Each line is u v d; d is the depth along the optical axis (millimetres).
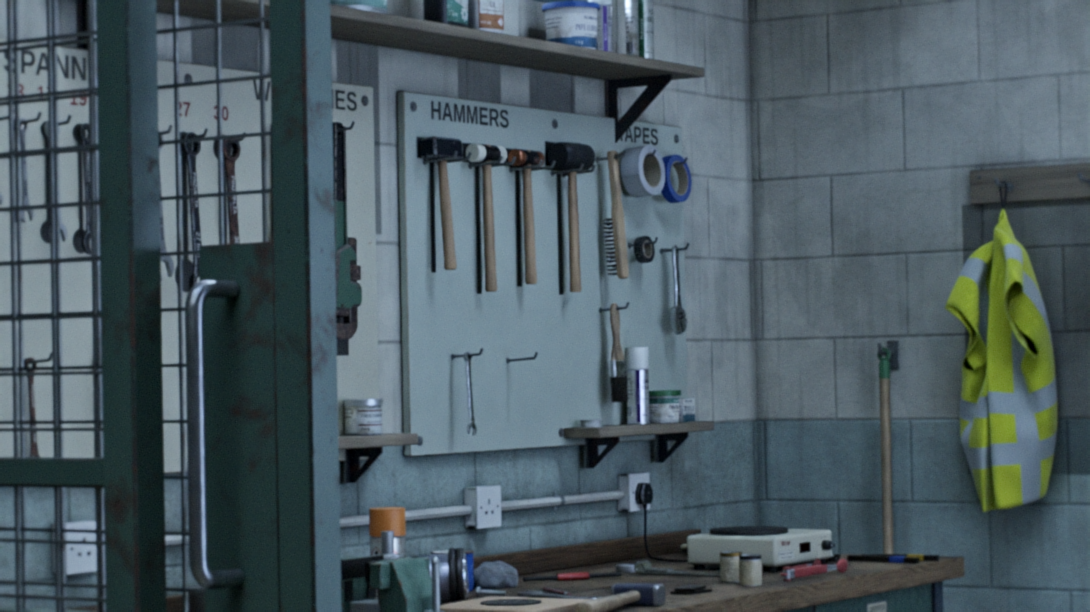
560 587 5134
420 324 5183
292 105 2178
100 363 2330
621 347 5727
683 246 6061
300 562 2170
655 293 5948
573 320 5655
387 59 5149
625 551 5807
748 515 6324
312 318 2170
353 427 4913
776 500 6343
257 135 2222
